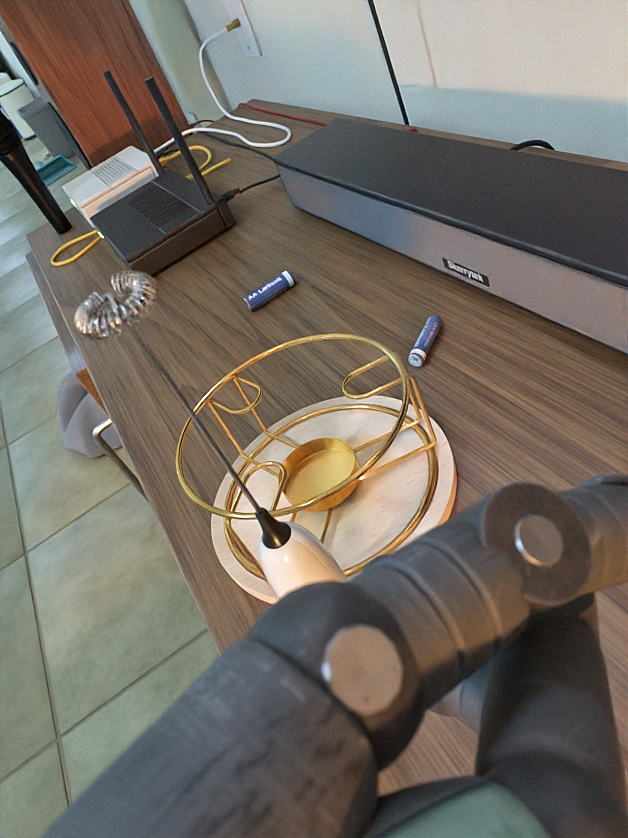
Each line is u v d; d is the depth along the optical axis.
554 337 0.389
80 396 1.538
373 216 0.515
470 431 0.362
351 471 0.340
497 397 0.372
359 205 0.525
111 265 0.775
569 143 0.618
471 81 0.685
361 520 0.335
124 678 0.976
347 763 0.082
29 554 1.283
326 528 0.335
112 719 0.933
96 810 0.077
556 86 0.591
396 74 0.794
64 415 1.531
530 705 0.103
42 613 1.147
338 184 0.541
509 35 0.602
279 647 0.093
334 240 0.594
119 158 0.971
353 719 0.086
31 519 1.365
